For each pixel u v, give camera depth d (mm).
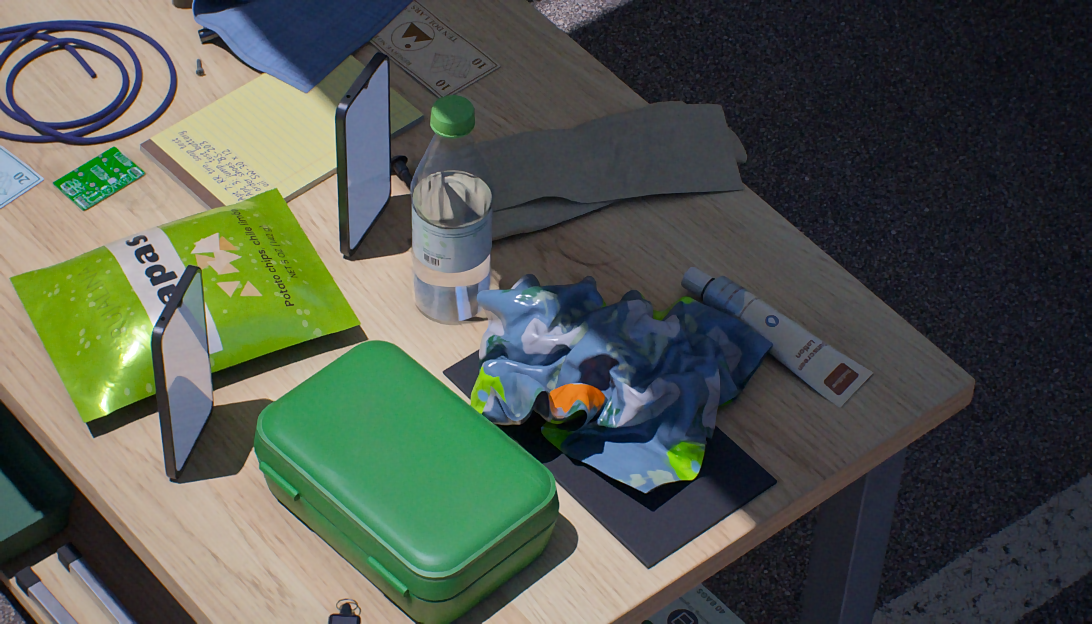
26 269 2204
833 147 3543
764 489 2068
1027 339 3329
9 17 2405
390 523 1948
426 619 1968
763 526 2057
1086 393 3273
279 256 2165
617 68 3633
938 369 2155
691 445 2057
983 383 3280
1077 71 3651
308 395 2026
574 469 2075
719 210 2266
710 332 2152
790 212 3463
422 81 2358
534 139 2297
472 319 2179
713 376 2088
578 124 2330
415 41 2393
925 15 3718
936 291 3378
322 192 2270
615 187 2271
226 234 2163
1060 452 3211
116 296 2120
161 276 2128
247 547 2024
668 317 2122
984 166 3526
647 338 2088
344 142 2118
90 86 2348
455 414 2017
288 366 2142
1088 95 3620
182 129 2306
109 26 2394
